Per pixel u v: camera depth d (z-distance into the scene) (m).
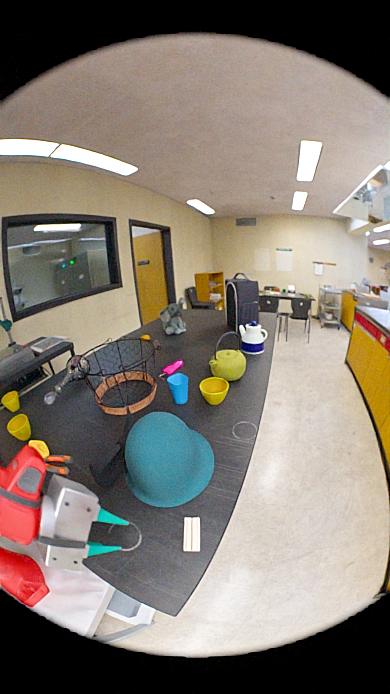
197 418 0.621
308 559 0.474
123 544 0.235
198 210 3.835
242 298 1.220
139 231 3.426
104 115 0.558
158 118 0.759
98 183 1.545
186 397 0.694
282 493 0.989
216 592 0.395
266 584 0.395
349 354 2.252
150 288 3.602
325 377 2.191
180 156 1.470
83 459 0.449
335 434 1.352
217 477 0.411
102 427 0.583
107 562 0.183
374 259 5.708
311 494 0.916
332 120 0.453
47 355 0.943
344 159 0.964
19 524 0.065
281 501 0.933
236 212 4.049
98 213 1.705
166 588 0.144
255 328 0.993
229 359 0.774
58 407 0.668
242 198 3.004
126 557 0.205
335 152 0.911
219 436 0.541
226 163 1.665
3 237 0.838
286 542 0.641
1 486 0.079
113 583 0.134
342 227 3.340
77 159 1.051
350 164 1.004
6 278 0.979
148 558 0.211
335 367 2.369
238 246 4.710
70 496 0.136
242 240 4.600
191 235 3.836
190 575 0.177
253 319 1.276
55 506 0.121
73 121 0.486
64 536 0.103
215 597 0.360
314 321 4.389
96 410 0.666
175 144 1.211
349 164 1.014
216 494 0.365
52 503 0.124
